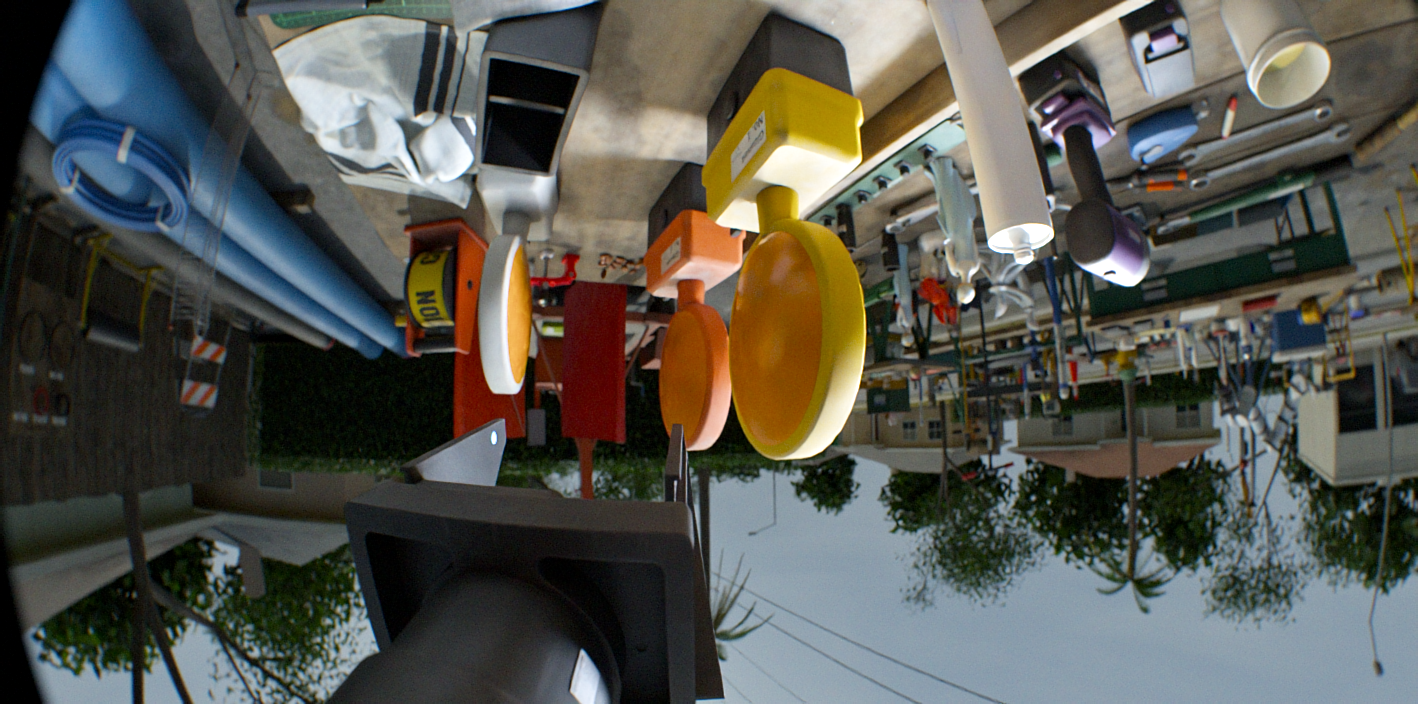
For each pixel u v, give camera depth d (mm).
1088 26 205
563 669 74
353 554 81
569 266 800
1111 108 398
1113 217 323
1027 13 249
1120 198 617
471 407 911
